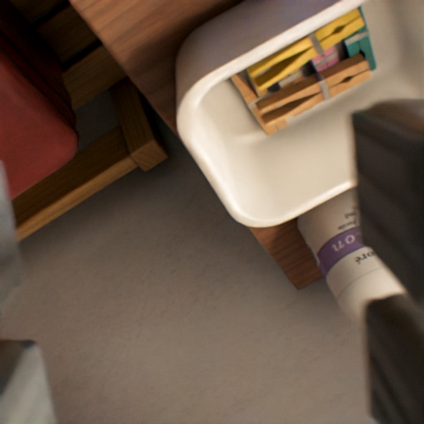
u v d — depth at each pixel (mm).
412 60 455
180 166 831
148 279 758
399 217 77
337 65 444
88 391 714
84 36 830
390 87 464
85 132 966
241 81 439
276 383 613
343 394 576
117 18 408
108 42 418
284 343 632
